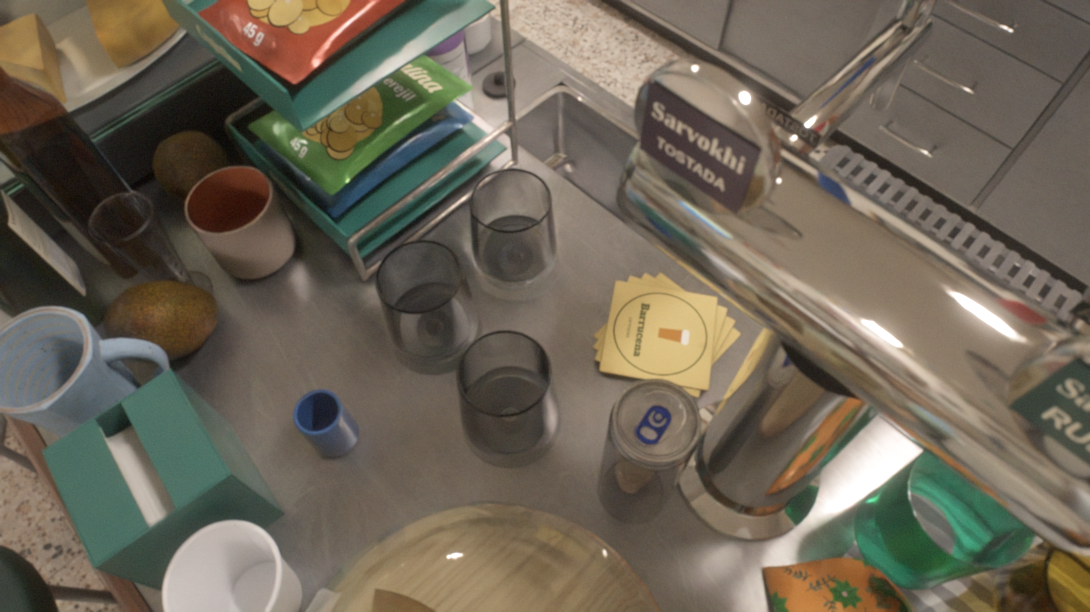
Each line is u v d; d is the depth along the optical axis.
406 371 0.624
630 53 2.404
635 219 0.375
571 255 0.685
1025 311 0.292
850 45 1.888
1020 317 0.290
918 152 1.896
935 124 1.805
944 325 0.293
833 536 0.545
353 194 0.663
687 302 0.647
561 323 0.646
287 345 0.639
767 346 0.384
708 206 0.311
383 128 0.643
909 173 2.053
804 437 0.399
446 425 0.597
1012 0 1.476
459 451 0.585
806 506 0.546
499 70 1.095
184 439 0.478
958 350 0.289
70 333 0.542
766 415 0.409
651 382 0.446
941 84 1.722
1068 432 0.238
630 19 2.497
